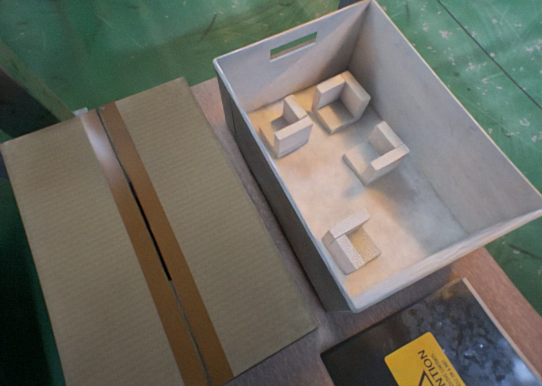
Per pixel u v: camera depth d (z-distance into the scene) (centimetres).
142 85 93.0
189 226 42.2
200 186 44.2
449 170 55.3
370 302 38.2
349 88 61.0
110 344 37.4
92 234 41.7
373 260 56.3
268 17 102.6
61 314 38.5
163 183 44.3
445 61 97.4
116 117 47.7
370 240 55.7
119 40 98.4
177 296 39.7
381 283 51.8
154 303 38.8
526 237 79.2
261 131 63.4
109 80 93.4
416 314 53.0
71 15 101.2
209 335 37.7
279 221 57.9
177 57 96.7
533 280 75.8
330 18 54.4
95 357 37.0
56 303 38.9
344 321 53.3
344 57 65.9
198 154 45.9
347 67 69.4
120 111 48.1
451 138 51.9
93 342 37.5
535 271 76.5
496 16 103.3
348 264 50.6
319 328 52.9
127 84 93.0
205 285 39.7
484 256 57.4
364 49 62.0
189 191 43.9
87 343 37.4
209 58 96.8
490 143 46.1
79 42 97.8
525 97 93.1
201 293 39.3
